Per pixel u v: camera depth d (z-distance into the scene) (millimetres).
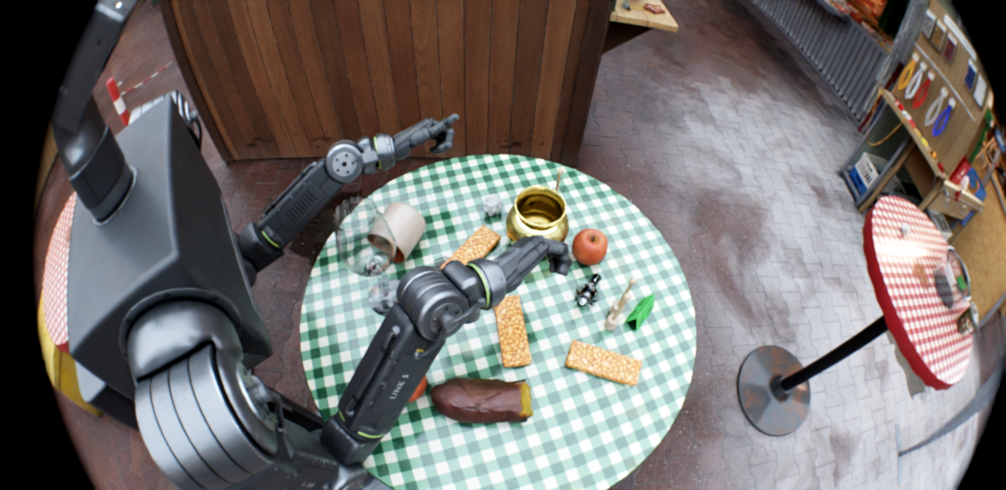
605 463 549
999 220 1423
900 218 935
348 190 2142
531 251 519
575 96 1933
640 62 3166
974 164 1793
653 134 2612
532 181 844
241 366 239
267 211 618
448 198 802
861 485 1342
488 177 841
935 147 1546
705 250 2105
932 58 1359
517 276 507
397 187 809
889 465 1377
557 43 1699
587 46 1693
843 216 2404
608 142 2516
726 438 1541
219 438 181
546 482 528
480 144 2221
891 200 978
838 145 2933
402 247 661
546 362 634
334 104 1949
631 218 811
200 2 1261
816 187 2535
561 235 694
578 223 793
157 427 159
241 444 190
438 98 1954
